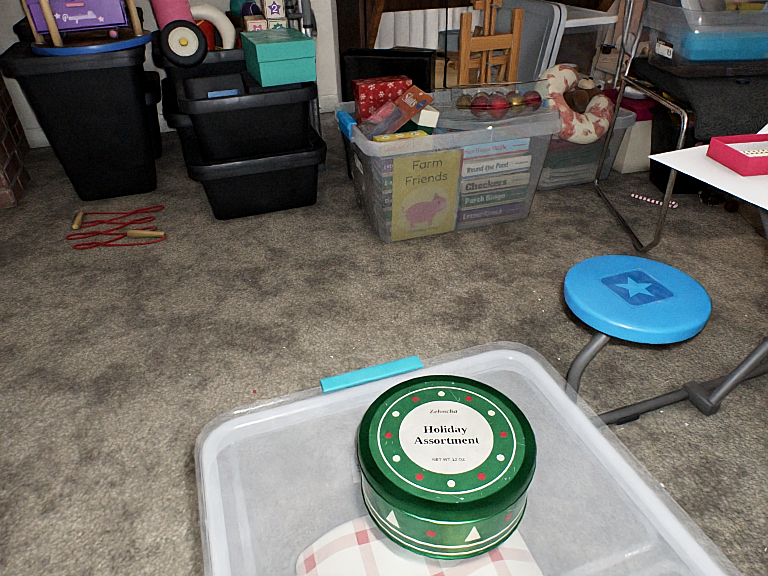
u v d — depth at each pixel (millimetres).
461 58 1836
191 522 904
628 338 811
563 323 1322
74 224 1773
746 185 735
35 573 839
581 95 1798
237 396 1142
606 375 1170
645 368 1185
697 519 889
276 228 1763
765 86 1340
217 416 1097
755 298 1390
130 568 842
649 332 795
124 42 1691
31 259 1632
